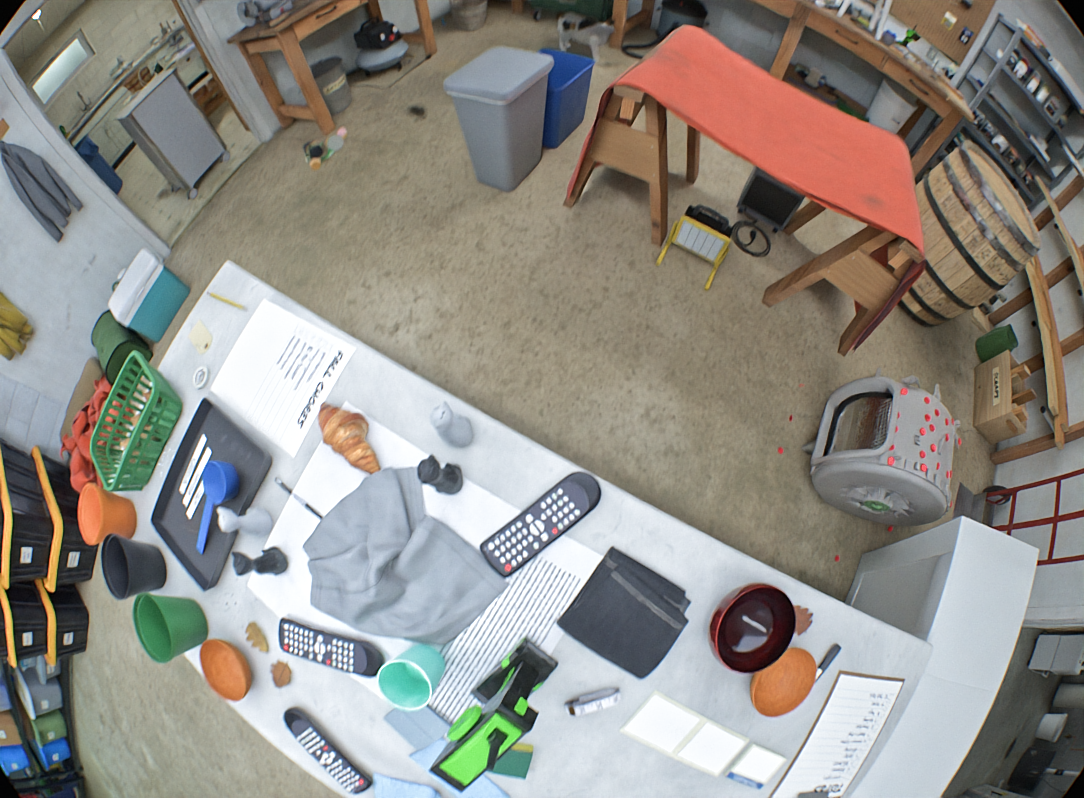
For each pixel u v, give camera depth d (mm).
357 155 1791
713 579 543
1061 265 764
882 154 904
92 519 473
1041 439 885
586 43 2137
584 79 1504
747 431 1355
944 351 1453
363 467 568
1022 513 929
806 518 1259
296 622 506
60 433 1168
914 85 1077
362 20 1837
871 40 1032
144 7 1154
